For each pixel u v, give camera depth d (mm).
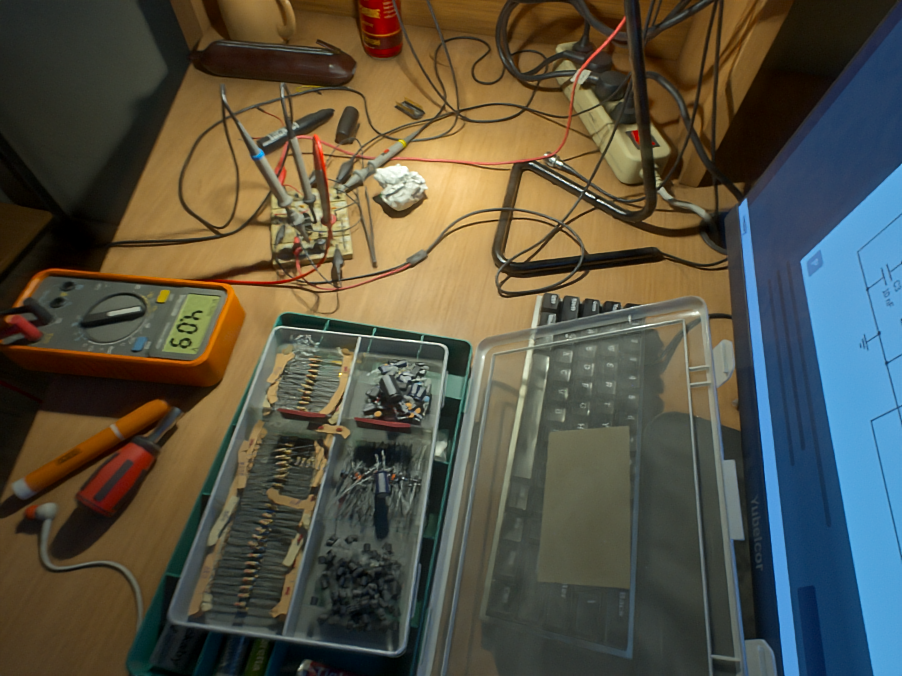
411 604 326
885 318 262
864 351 270
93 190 1397
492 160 650
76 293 482
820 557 263
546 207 605
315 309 522
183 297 478
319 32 811
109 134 1210
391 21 724
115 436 432
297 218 515
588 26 676
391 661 357
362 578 342
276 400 419
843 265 302
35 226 1375
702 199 616
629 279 548
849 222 307
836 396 281
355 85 735
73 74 1090
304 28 817
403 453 395
